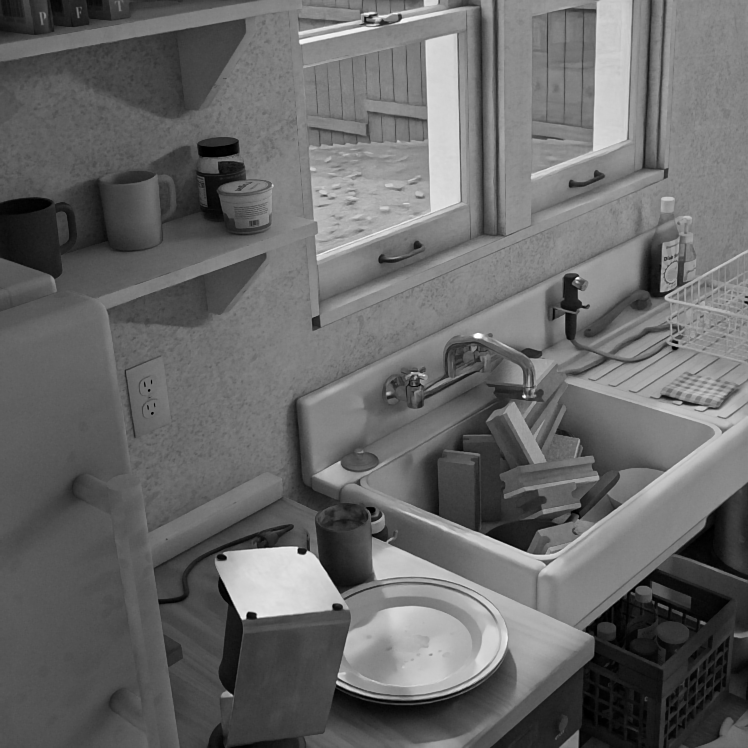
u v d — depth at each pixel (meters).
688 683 2.662
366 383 2.165
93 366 0.789
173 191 1.699
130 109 1.681
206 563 1.815
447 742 1.430
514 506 2.350
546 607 1.813
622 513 1.945
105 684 0.865
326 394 2.093
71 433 0.789
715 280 2.913
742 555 3.269
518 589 1.841
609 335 2.636
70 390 0.780
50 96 1.583
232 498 1.912
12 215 1.494
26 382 0.753
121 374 1.783
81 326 0.774
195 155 1.786
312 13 9.726
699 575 3.162
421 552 1.971
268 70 1.852
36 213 1.502
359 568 1.729
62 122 1.606
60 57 1.580
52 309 0.772
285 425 2.077
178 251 1.640
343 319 2.121
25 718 0.818
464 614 1.633
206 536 1.871
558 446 2.310
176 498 1.928
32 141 1.579
